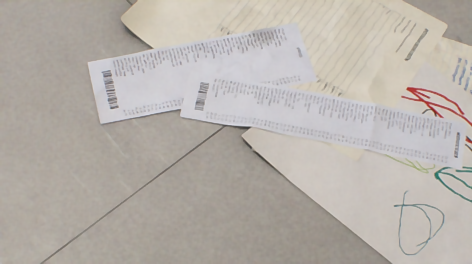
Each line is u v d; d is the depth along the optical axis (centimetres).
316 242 97.9
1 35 107.7
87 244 96.4
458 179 102.0
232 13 110.7
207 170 101.1
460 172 102.4
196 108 104.4
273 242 97.6
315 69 107.5
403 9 112.4
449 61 109.2
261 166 101.7
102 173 100.2
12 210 97.6
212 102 104.8
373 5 112.3
